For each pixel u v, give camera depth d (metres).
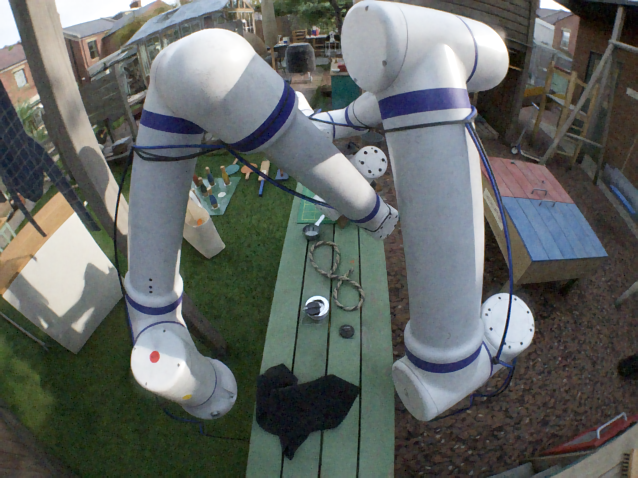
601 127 2.506
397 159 0.329
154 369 0.432
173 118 0.353
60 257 1.047
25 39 0.181
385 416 0.591
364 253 0.996
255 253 1.828
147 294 0.499
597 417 0.673
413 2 2.116
